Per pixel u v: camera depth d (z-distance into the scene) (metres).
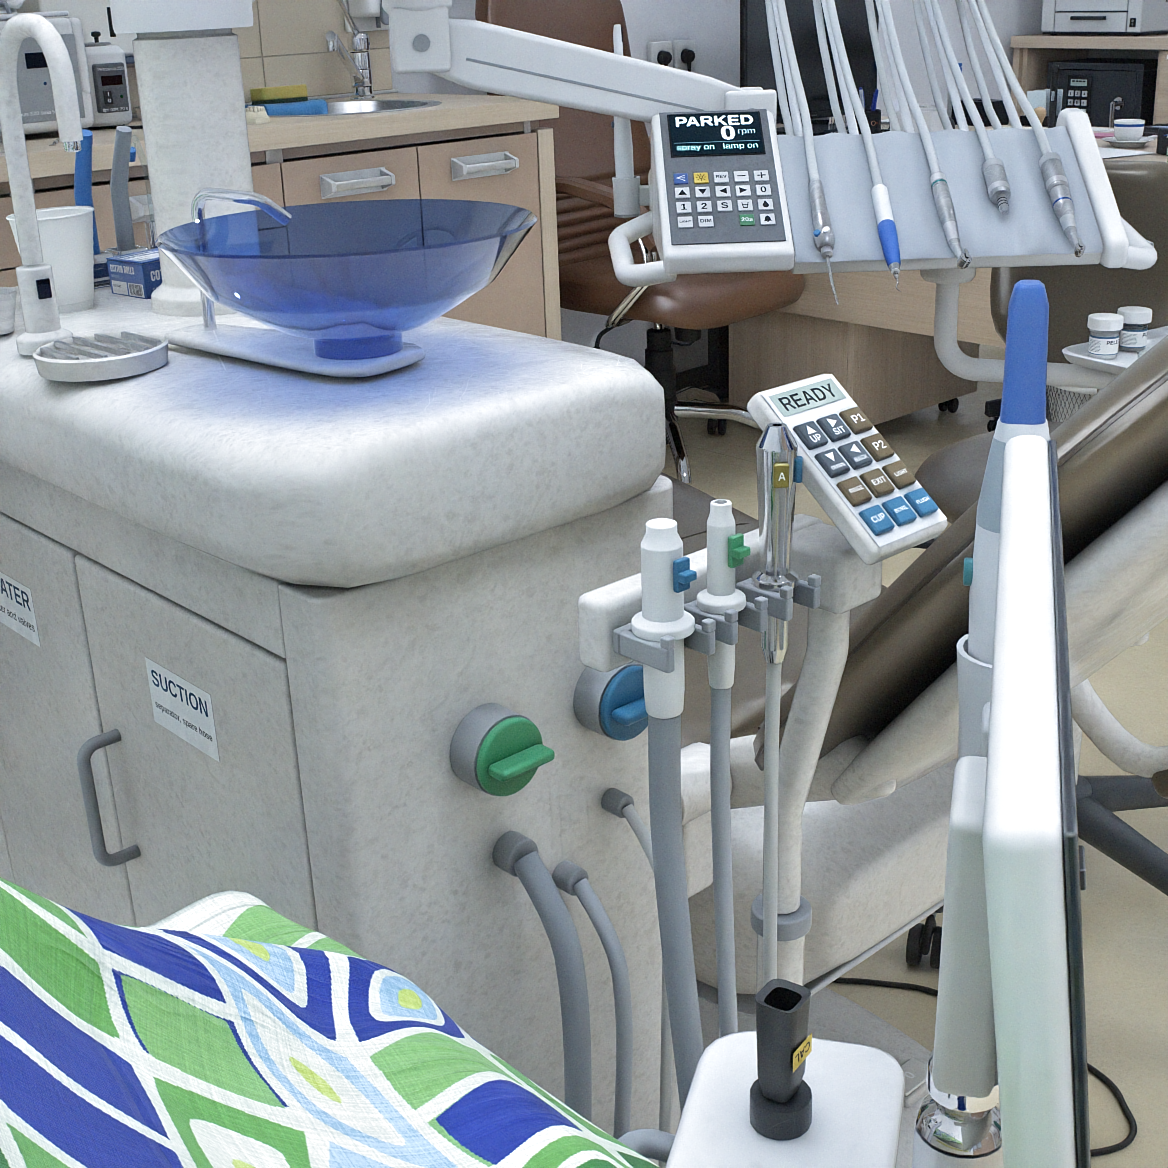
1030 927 0.417
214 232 1.181
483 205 3.104
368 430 0.862
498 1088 0.481
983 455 1.908
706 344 4.473
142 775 1.129
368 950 0.956
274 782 0.967
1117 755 1.528
